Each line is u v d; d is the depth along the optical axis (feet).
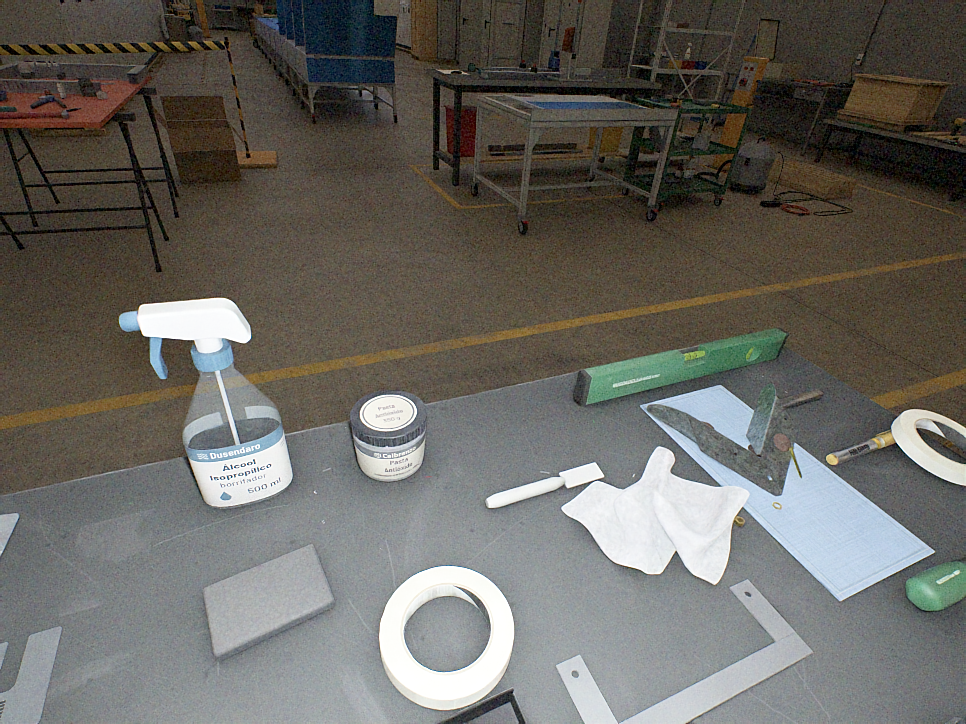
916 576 1.684
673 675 1.448
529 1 35.017
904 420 2.305
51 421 6.090
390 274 9.973
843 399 2.604
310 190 14.010
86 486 1.862
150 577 1.591
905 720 1.389
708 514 1.906
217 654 1.384
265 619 1.467
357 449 1.926
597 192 15.597
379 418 1.903
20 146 15.833
